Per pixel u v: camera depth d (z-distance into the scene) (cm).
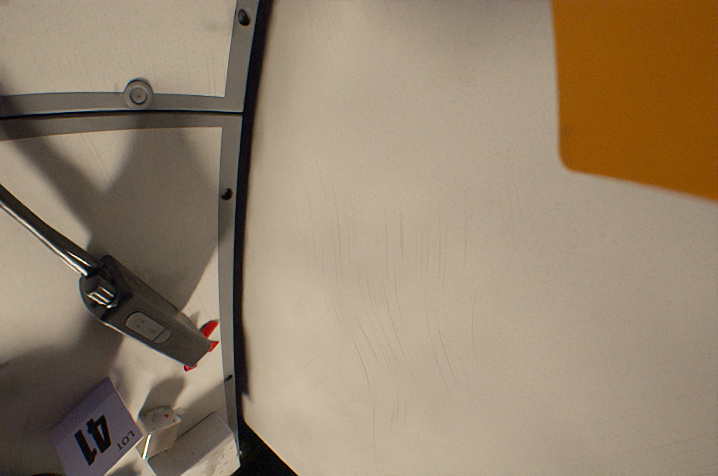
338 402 36.3
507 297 20.3
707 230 12.3
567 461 21.2
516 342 20.9
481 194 19.1
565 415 20.3
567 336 18.6
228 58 19.6
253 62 26.3
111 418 21.5
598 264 16.3
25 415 17.6
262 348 42.9
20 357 16.1
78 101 13.3
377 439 34.5
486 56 16.0
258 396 50.3
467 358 23.7
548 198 16.8
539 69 14.7
